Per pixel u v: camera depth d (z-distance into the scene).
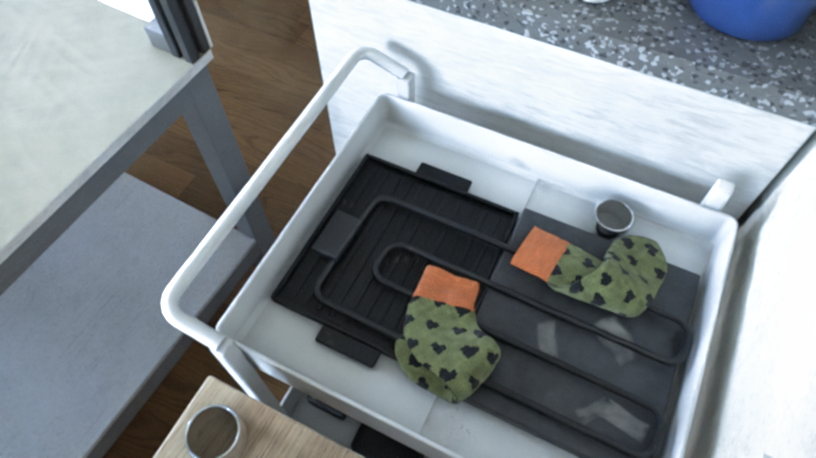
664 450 0.557
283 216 1.564
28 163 0.759
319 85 1.816
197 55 0.850
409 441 0.547
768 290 0.549
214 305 1.213
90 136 0.782
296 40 1.925
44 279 1.209
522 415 0.566
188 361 1.357
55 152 0.768
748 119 0.591
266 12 2.001
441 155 0.755
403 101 0.736
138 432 1.275
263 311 0.644
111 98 0.818
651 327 0.612
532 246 0.648
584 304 0.626
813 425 0.382
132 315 1.164
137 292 1.191
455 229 0.677
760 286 0.573
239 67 1.862
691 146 0.650
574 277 0.624
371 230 0.690
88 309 1.172
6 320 1.162
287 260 0.670
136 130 0.805
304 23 1.969
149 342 1.134
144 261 1.228
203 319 1.197
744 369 0.528
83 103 0.813
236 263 1.224
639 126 0.661
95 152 0.767
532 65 0.662
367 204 0.706
